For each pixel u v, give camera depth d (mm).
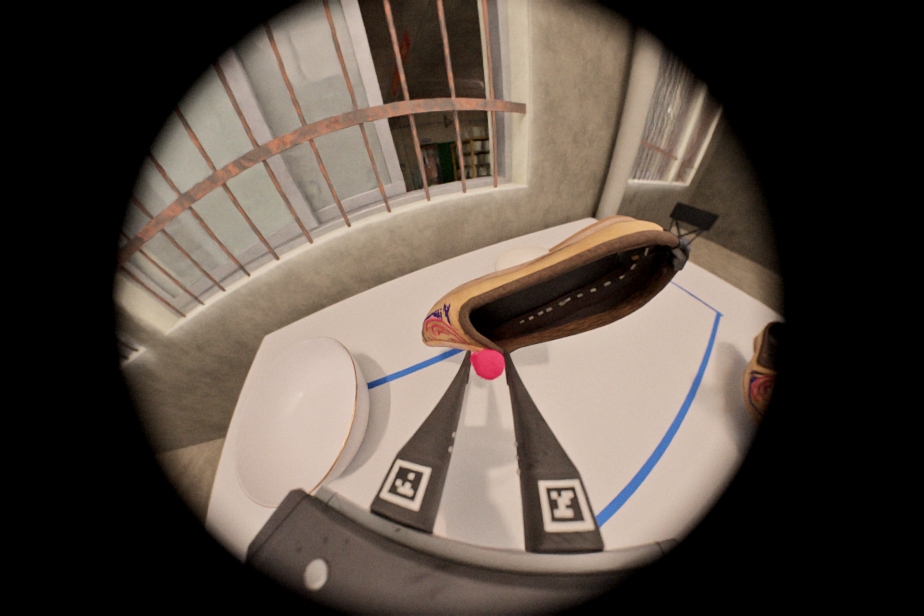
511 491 129
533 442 51
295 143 221
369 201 454
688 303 233
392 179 439
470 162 2682
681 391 139
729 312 178
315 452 162
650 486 85
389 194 466
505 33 205
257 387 174
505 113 372
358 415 151
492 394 220
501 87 319
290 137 210
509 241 546
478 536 99
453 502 129
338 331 359
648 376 173
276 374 205
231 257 281
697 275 281
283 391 209
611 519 79
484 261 474
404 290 431
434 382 247
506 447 166
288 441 166
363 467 162
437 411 73
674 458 92
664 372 167
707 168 1217
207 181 166
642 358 195
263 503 71
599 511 89
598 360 217
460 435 186
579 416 171
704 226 659
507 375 107
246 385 263
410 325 341
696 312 212
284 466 133
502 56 250
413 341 311
